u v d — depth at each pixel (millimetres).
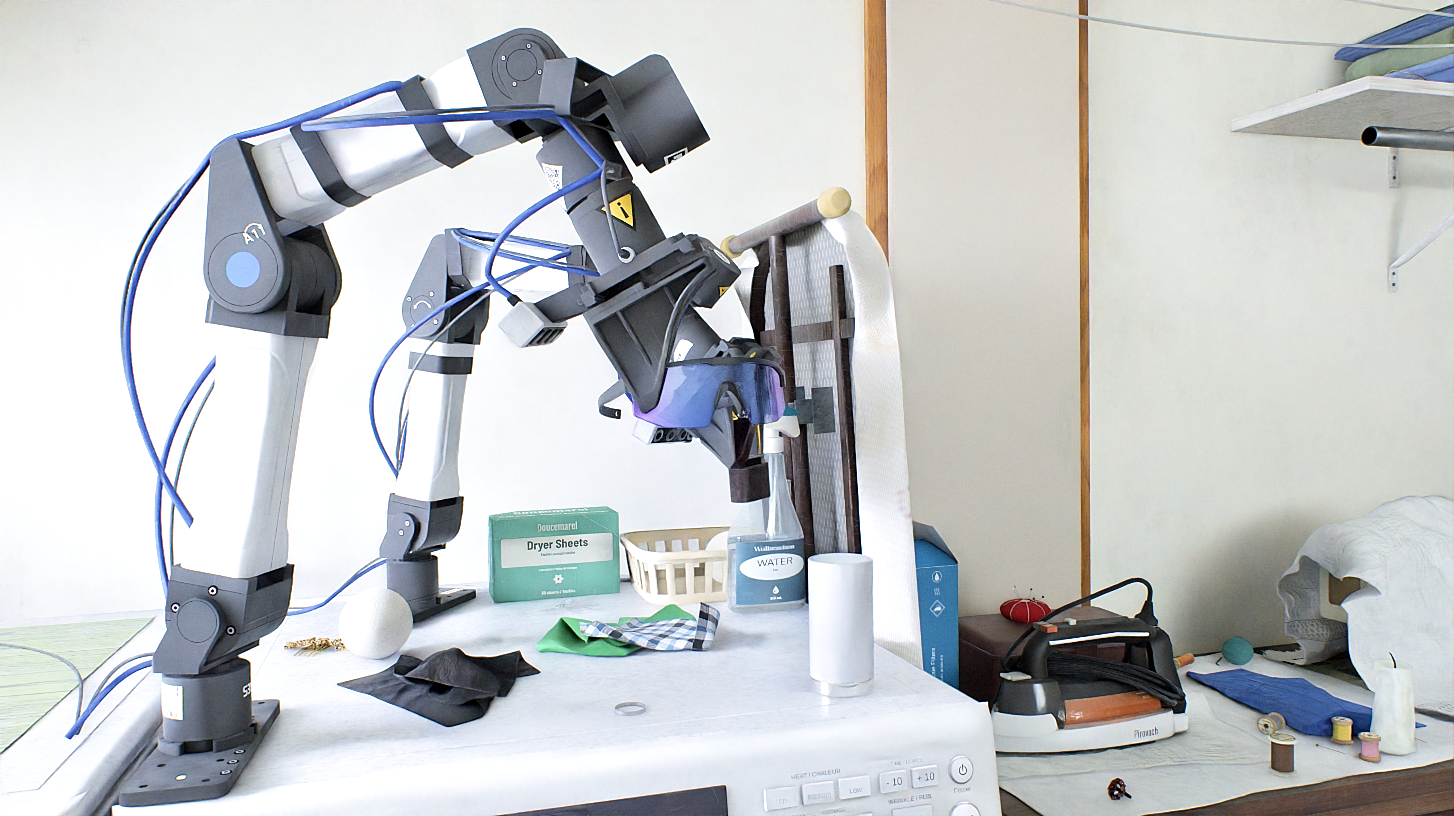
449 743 826
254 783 751
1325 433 2035
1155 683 1374
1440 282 2112
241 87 1455
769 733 839
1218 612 1970
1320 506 2036
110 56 1406
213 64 1443
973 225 1758
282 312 759
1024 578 1803
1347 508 2056
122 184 1414
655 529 1645
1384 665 1360
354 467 1511
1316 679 1663
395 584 1266
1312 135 1989
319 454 1496
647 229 749
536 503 1589
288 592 830
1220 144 1945
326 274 809
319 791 736
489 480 1567
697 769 804
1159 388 1918
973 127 1753
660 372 763
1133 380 1901
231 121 1452
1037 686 1353
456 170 1542
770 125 1684
